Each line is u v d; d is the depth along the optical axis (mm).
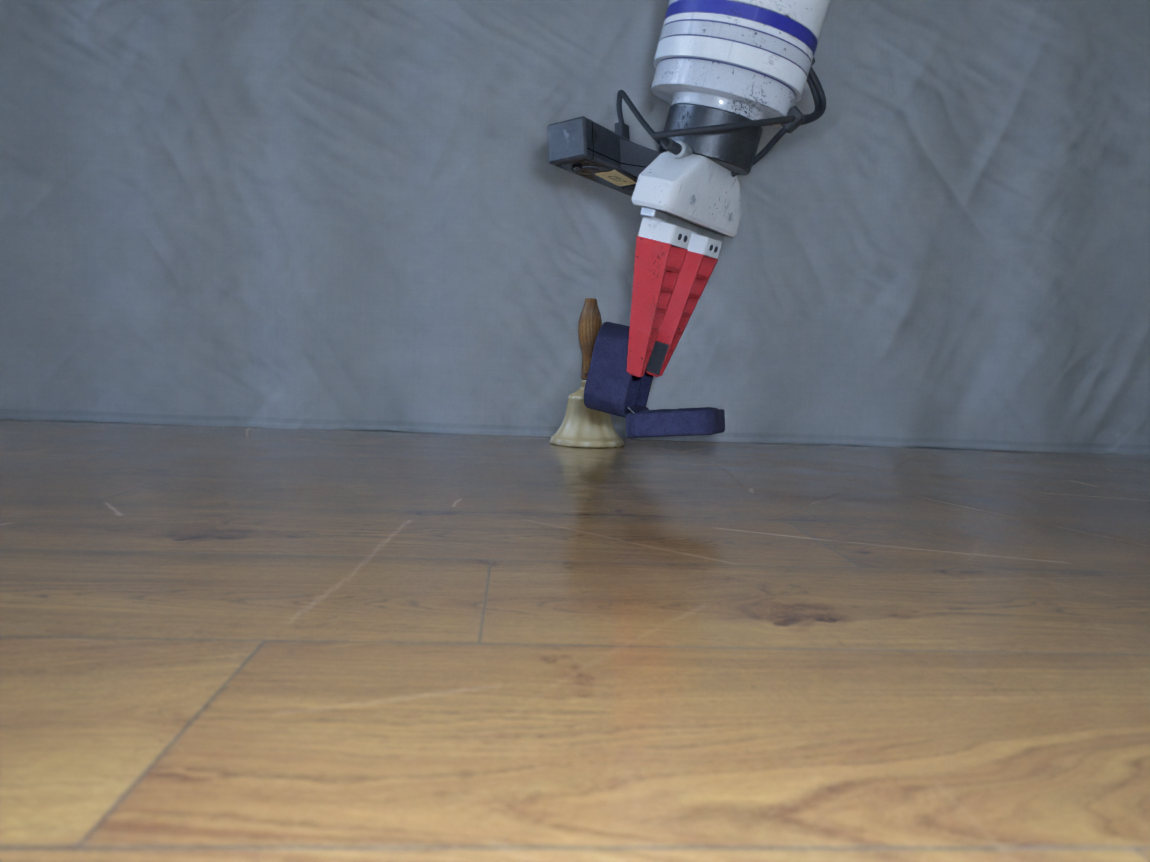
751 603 314
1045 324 979
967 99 964
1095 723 216
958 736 205
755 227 952
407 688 222
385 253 941
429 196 933
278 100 910
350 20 911
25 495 477
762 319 962
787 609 307
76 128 909
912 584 350
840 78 952
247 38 908
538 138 932
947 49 955
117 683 219
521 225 938
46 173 910
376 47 919
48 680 219
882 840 159
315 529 415
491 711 210
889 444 984
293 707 208
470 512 475
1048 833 163
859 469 747
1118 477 758
